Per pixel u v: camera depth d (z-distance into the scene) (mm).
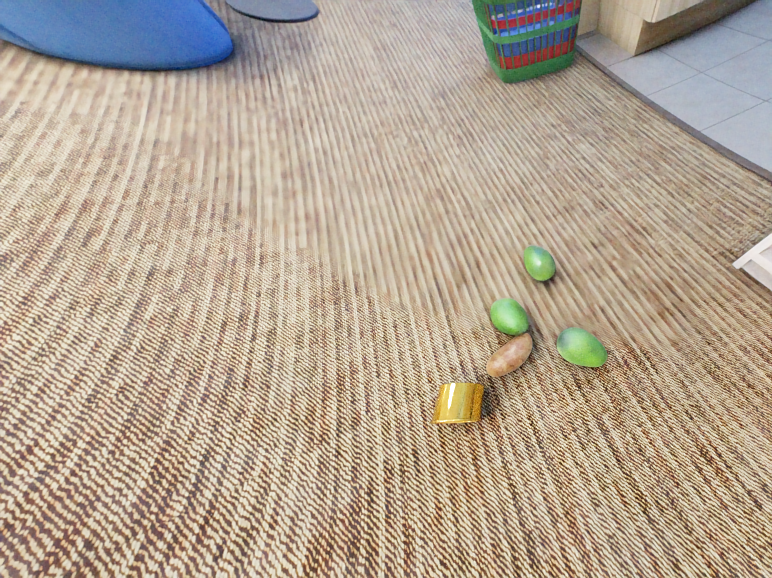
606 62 1018
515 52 908
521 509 324
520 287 500
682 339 433
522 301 483
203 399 413
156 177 668
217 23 988
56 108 769
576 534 311
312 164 720
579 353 363
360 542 320
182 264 544
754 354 417
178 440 389
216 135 763
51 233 576
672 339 433
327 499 342
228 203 634
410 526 322
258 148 745
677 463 344
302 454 368
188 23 907
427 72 1010
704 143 727
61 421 411
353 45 1094
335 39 1108
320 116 840
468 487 337
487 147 766
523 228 587
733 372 403
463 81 978
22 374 445
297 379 421
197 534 339
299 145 761
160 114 792
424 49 1104
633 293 484
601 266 521
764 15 1068
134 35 855
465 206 633
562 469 343
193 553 332
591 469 342
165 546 338
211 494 356
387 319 472
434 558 308
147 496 362
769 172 641
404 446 364
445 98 917
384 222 608
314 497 344
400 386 407
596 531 312
